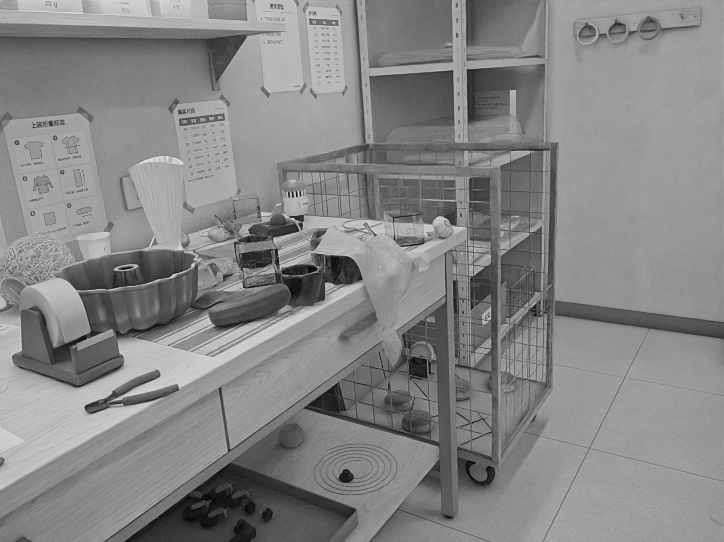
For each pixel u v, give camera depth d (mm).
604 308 3267
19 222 1434
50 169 1481
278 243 1653
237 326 1105
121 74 1614
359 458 1880
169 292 1087
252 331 1078
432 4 2957
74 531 813
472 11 3213
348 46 2430
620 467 2111
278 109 2131
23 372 982
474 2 3195
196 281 1176
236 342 1037
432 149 2358
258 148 2069
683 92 2810
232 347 1021
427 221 3150
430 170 1779
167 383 911
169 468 938
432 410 2260
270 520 1633
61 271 1158
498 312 1793
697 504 1913
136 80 1653
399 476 1783
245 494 1707
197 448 982
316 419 2112
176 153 1788
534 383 2401
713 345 2940
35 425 820
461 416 2208
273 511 1667
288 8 2118
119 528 872
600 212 3151
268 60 2063
